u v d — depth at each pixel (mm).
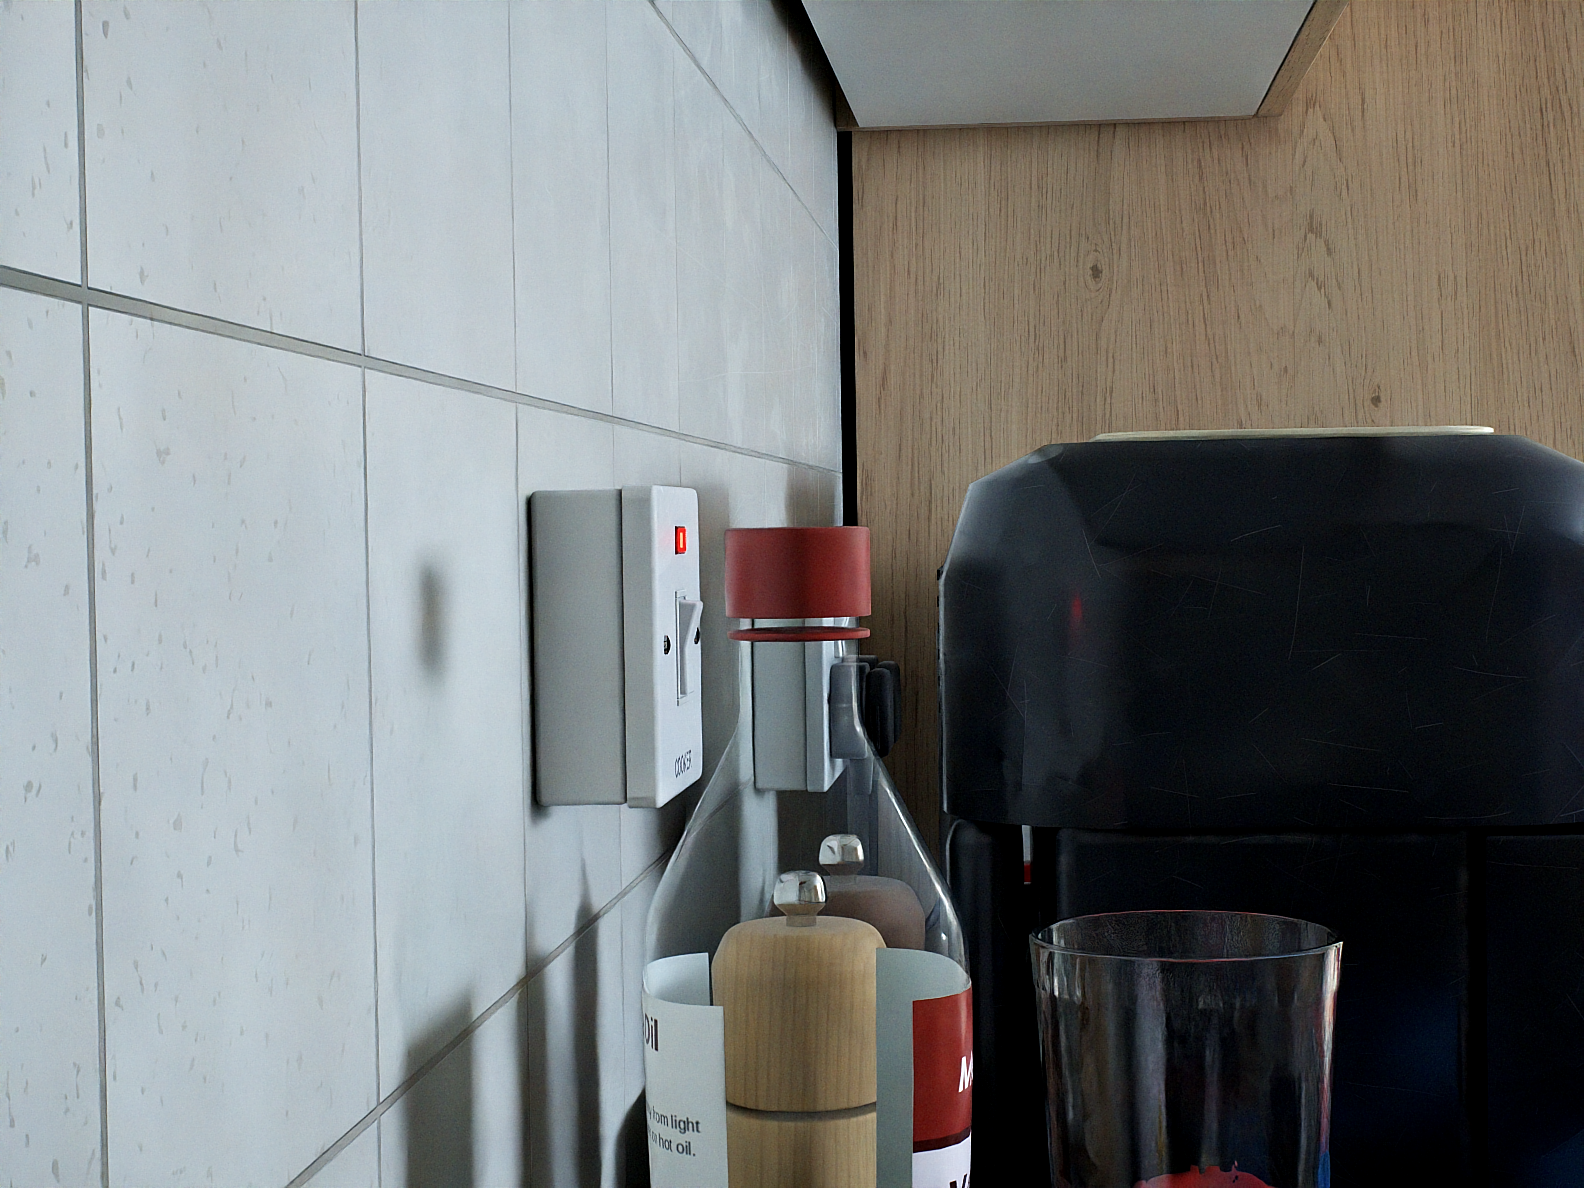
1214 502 895
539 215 706
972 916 927
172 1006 402
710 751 1052
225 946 428
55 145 358
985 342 1760
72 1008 360
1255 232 1741
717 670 1079
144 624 391
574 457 754
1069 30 1412
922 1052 550
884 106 1659
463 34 615
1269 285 1741
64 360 361
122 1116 379
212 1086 420
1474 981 891
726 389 1123
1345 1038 889
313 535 483
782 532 563
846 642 1334
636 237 877
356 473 514
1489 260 1727
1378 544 886
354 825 509
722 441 1106
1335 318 1738
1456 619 881
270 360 457
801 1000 659
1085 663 893
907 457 1767
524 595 679
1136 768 890
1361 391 1738
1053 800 900
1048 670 899
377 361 531
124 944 381
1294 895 889
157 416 398
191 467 414
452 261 601
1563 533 890
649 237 906
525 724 678
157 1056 394
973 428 1762
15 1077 340
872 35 1418
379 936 527
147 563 393
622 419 842
